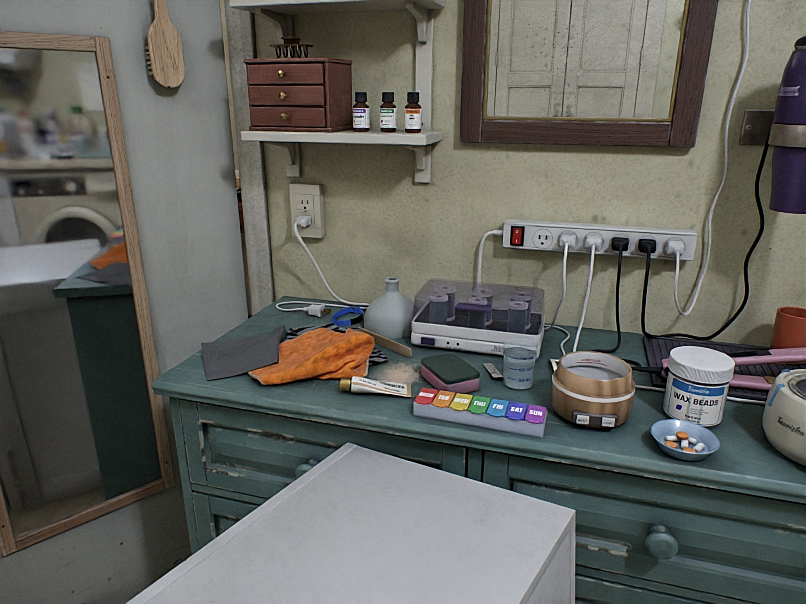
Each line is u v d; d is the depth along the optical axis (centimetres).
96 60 106.9
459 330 104.0
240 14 117.7
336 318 122.0
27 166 103.9
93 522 128.8
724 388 79.9
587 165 109.2
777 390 75.6
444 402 83.5
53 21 101.8
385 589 60.3
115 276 118.4
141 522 136.5
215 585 62.8
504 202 115.8
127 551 136.0
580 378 79.9
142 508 135.8
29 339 111.0
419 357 103.9
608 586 84.2
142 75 113.2
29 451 115.9
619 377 86.6
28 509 118.5
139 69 112.5
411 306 114.0
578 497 81.8
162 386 94.8
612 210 110.4
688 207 106.4
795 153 85.4
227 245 133.5
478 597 58.3
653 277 112.0
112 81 108.9
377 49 113.7
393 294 113.3
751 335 110.1
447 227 120.8
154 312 126.2
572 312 118.7
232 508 101.4
